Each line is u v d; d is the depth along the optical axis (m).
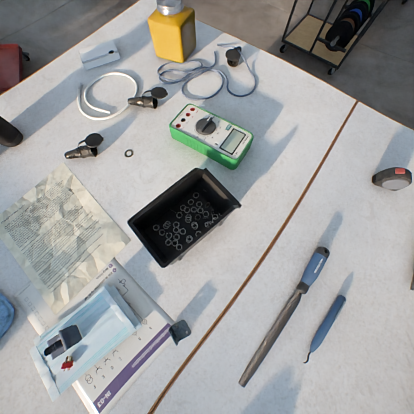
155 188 0.454
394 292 0.386
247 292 0.389
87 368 0.330
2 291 0.384
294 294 0.378
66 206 0.440
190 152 0.481
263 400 0.331
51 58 1.772
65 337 0.311
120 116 0.516
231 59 0.515
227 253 0.412
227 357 0.353
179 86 0.547
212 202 0.430
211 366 0.348
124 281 0.393
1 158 0.479
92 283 0.390
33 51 1.796
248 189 0.454
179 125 0.458
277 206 0.442
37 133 0.502
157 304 0.382
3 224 0.426
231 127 0.452
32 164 0.474
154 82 0.553
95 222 0.429
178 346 0.358
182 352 0.355
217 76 0.560
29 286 0.387
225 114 0.516
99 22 1.934
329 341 0.359
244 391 0.335
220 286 0.393
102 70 0.572
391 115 1.583
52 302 0.377
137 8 0.668
